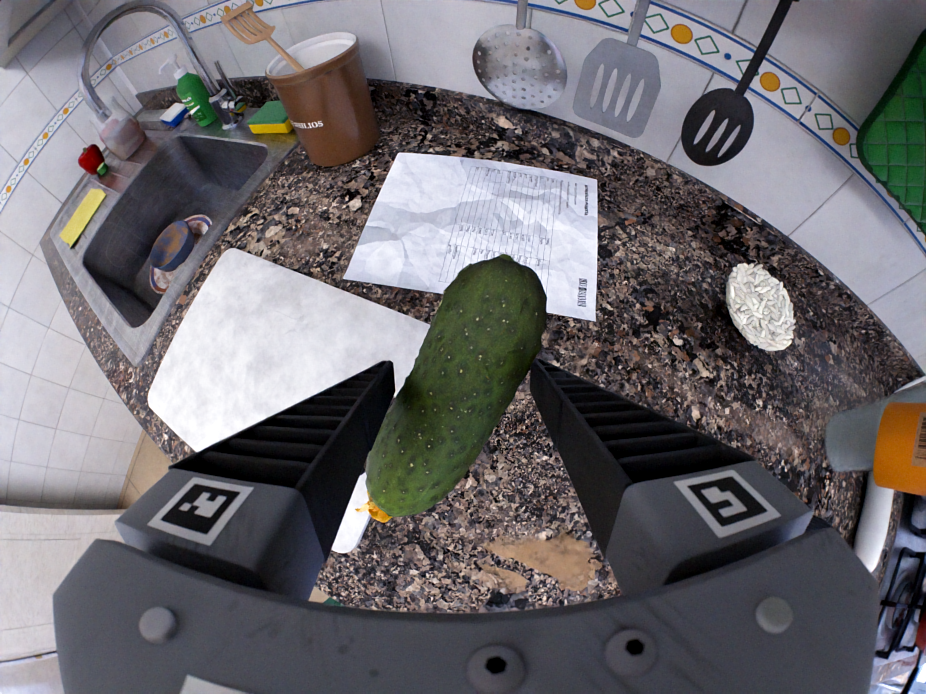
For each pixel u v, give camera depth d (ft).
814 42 0.363
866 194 0.603
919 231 0.472
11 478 1.476
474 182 1.334
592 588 0.865
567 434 0.344
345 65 0.980
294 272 1.186
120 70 1.544
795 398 1.012
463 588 0.883
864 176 0.562
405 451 0.461
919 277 0.580
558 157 1.361
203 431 1.004
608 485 0.234
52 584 1.613
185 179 2.024
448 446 0.455
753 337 0.915
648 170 1.178
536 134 1.298
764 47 0.425
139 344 1.153
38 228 1.526
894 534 0.709
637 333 1.116
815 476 0.903
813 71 0.445
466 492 0.976
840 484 0.873
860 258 0.807
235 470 0.233
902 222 0.527
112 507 3.401
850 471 0.882
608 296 1.161
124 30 1.031
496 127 1.355
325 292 1.153
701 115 0.718
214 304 1.161
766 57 0.525
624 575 0.189
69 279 1.353
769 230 1.042
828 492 0.872
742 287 0.961
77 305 1.271
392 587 0.885
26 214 1.308
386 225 1.275
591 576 0.878
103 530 2.768
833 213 0.780
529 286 0.436
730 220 1.137
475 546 0.924
